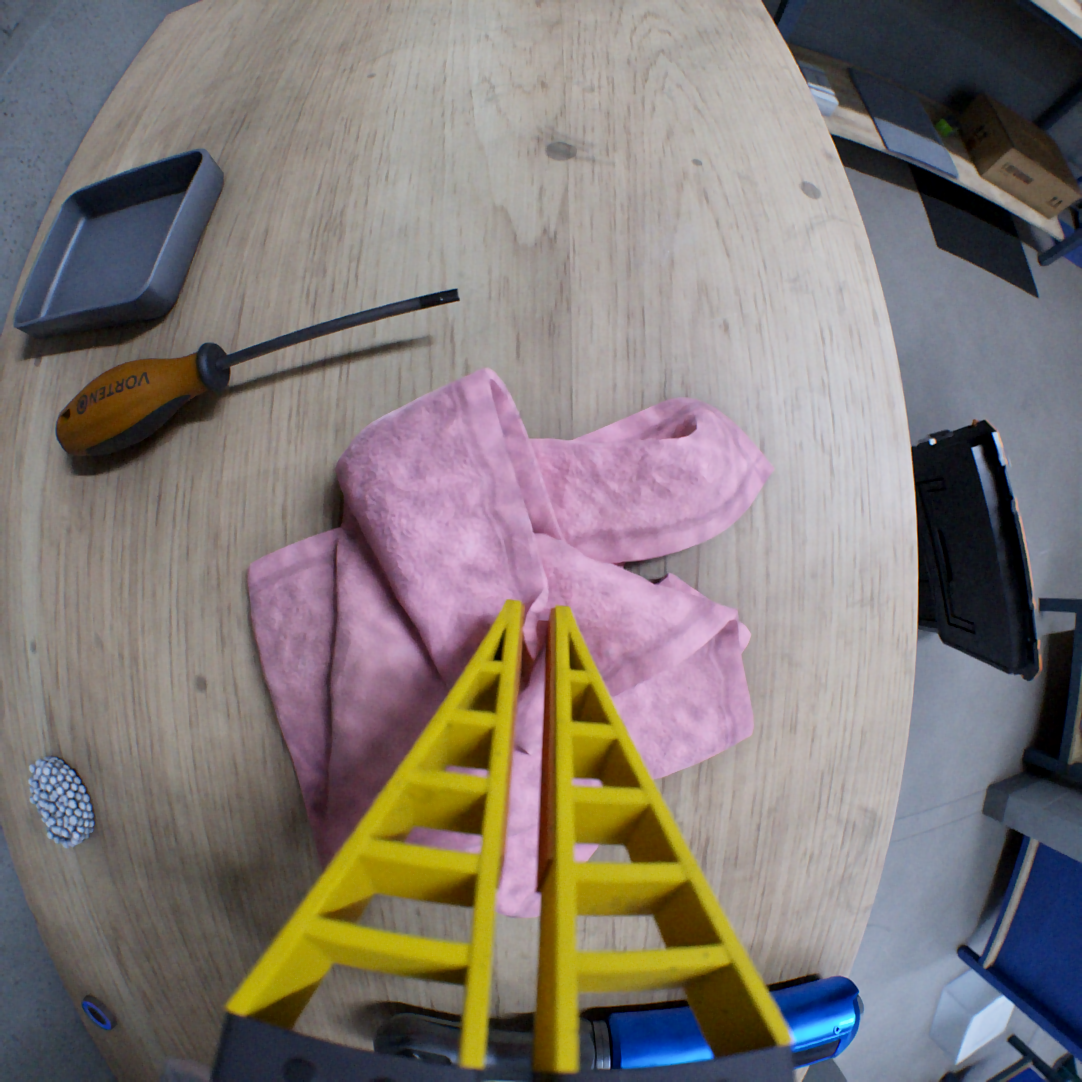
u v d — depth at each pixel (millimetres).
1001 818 973
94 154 183
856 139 988
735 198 185
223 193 181
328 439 176
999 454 564
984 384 1126
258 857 168
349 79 186
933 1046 1007
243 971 164
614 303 181
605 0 193
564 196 183
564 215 183
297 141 183
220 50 188
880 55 950
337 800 131
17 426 174
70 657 169
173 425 176
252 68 187
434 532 141
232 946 164
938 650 1084
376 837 73
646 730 159
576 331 180
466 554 145
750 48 193
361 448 143
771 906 171
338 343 178
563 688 108
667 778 173
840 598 177
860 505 179
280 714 158
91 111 180
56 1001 143
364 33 189
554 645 121
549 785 87
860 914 171
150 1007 158
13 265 171
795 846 172
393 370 178
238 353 156
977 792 1068
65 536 172
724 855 172
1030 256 1169
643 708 161
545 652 134
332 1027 163
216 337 178
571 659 123
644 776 89
